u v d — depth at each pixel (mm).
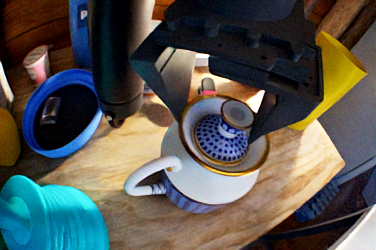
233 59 74
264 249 976
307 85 88
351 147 1161
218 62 80
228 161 153
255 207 278
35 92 168
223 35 77
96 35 112
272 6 69
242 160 163
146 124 281
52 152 154
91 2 86
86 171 195
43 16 206
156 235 197
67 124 206
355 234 280
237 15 74
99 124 241
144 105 298
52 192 112
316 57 100
